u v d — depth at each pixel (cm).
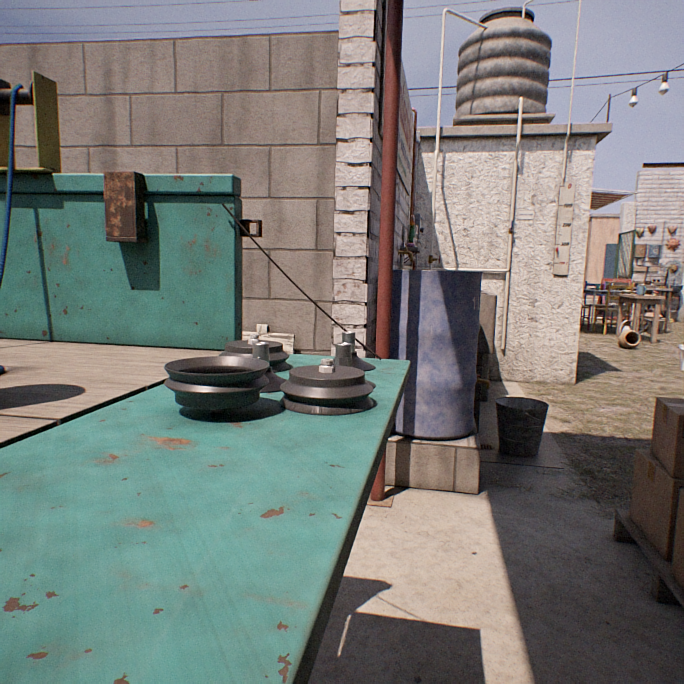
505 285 487.7
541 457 292.5
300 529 37.7
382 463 228.7
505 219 480.8
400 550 192.0
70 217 116.8
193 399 62.3
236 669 24.6
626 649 145.7
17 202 118.6
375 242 241.2
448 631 150.1
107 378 84.5
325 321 228.8
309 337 230.9
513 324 490.7
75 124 237.6
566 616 158.4
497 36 484.4
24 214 118.6
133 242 113.2
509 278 486.3
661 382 512.9
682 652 145.5
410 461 245.2
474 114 501.0
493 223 483.0
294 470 48.6
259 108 222.6
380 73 228.5
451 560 186.5
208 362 71.7
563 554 193.0
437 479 244.0
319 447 55.0
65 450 52.3
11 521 38.0
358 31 212.1
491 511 225.5
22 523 37.7
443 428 243.5
